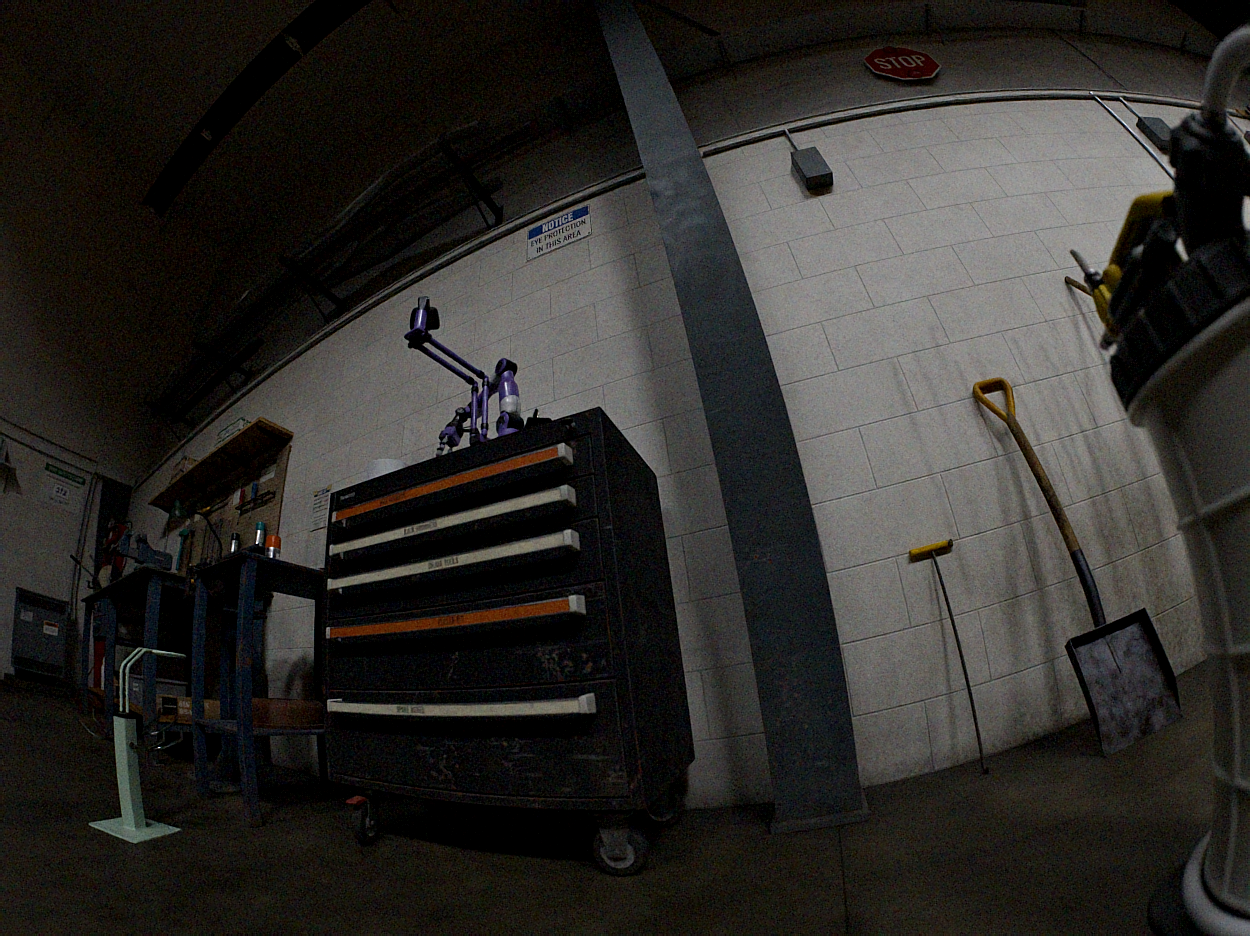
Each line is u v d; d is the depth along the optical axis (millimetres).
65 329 3148
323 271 2715
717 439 1183
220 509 2659
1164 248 223
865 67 2076
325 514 2149
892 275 1498
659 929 560
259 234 5053
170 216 4483
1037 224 1334
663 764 927
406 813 1262
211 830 767
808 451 1428
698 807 1208
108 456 3747
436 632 1030
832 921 487
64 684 2609
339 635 1074
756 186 1840
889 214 1576
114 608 1826
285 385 2768
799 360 1529
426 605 1062
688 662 1360
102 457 3659
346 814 1175
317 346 2739
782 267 1664
